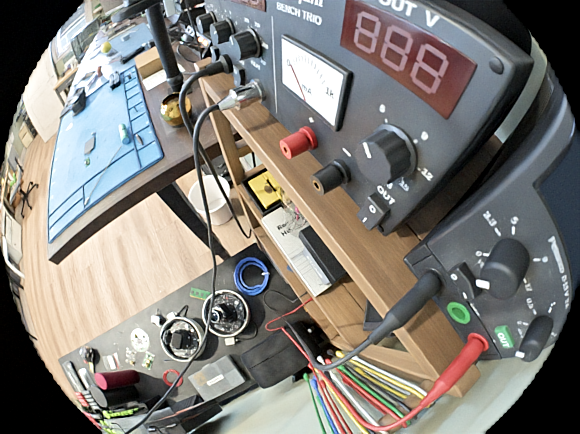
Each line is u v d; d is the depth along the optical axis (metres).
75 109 0.475
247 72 0.164
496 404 0.053
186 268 1.478
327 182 0.120
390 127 0.078
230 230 1.613
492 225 0.059
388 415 0.096
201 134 0.422
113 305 1.310
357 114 0.093
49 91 1.635
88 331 1.175
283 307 0.684
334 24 0.071
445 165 0.068
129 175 0.376
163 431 0.229
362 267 0.128
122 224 1.610
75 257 1.446
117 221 1.620
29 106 1.376
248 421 0.312
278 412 0.301
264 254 0.761
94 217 0.337
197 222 0.736
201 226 0.769
